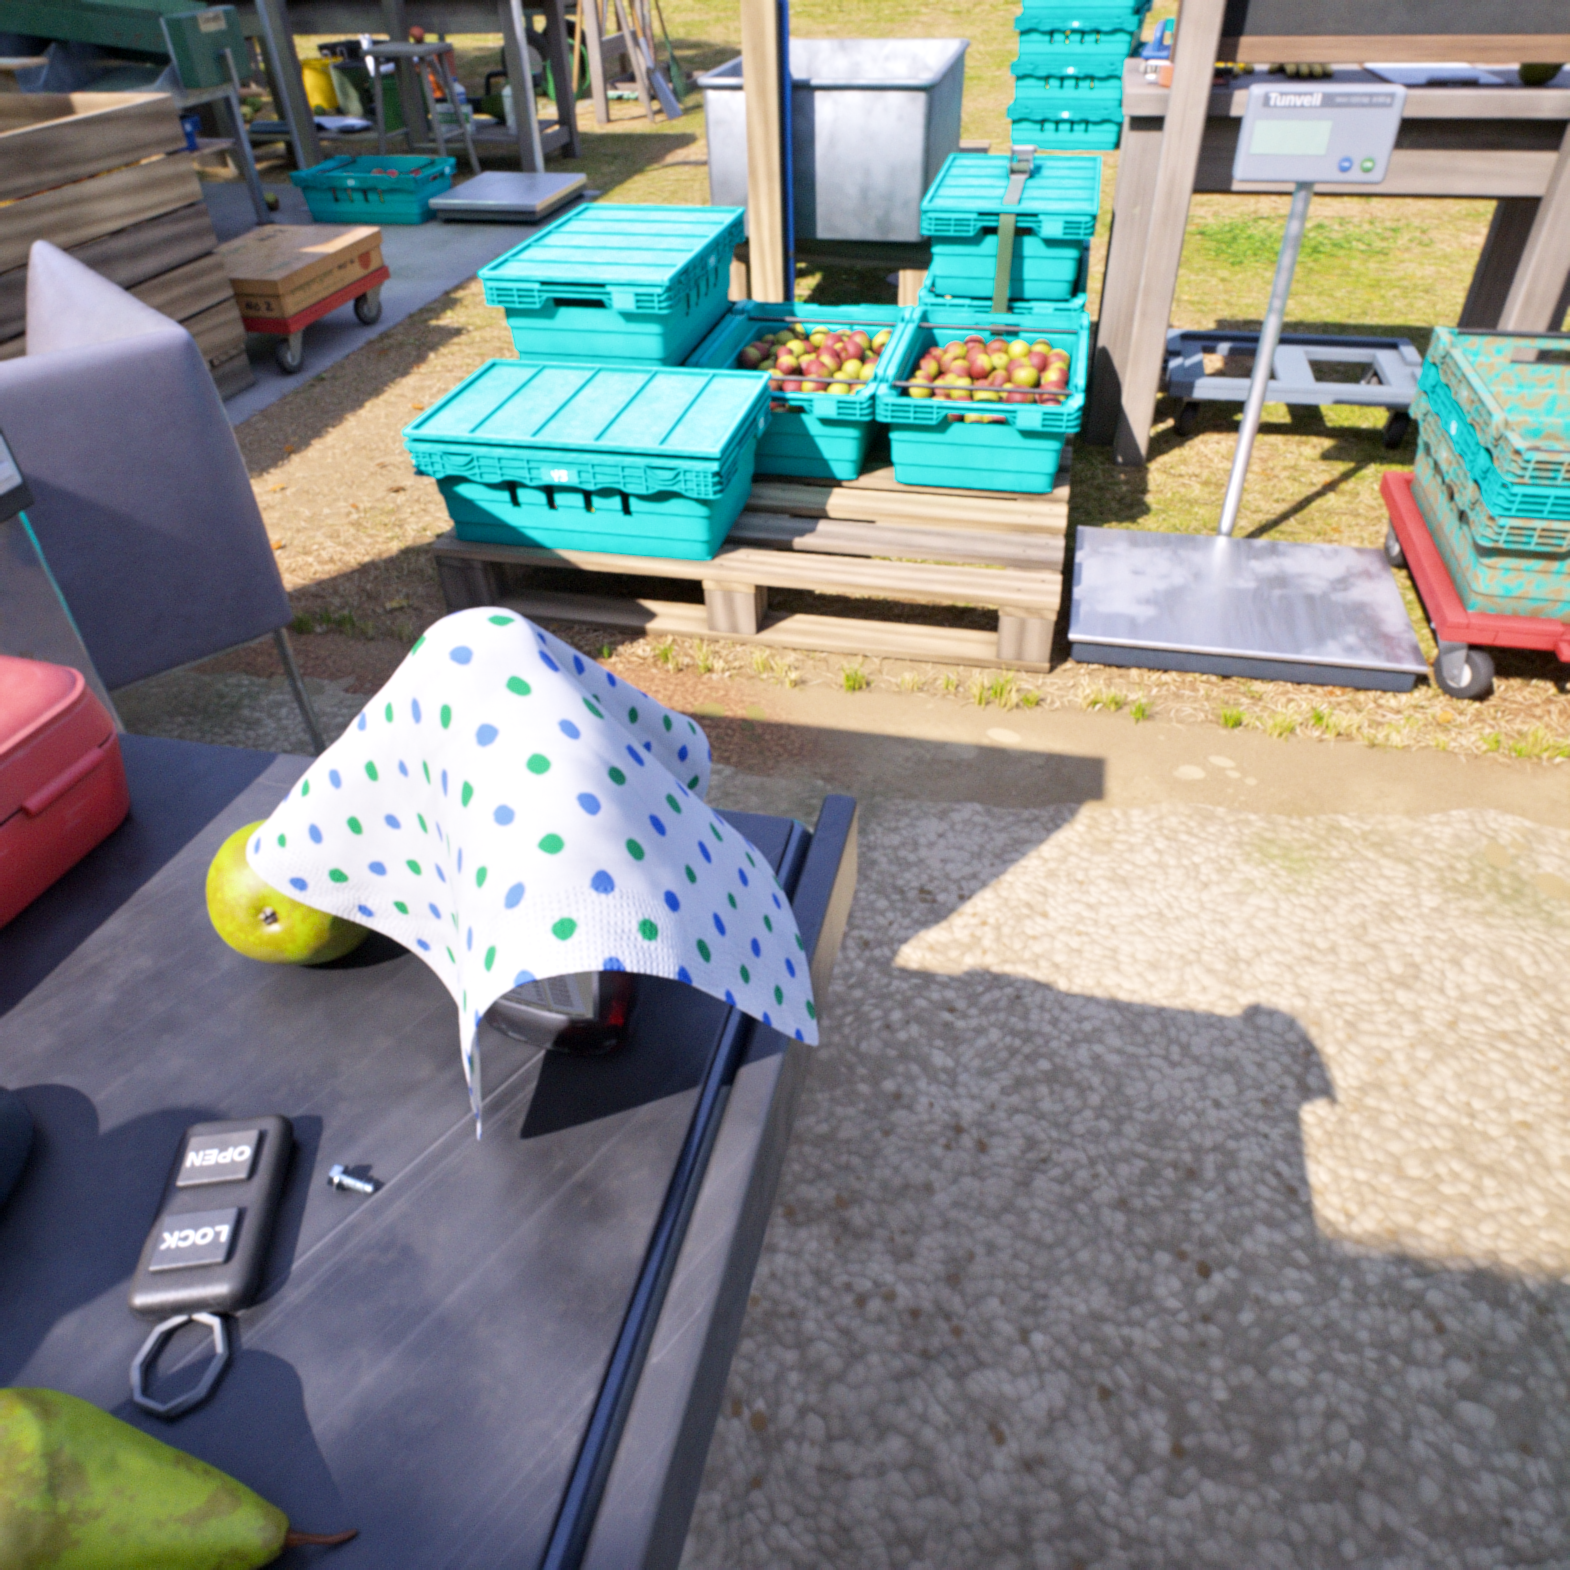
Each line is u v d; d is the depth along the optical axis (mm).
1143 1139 1327
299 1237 359
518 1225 360
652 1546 291
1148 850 1715
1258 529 2512
